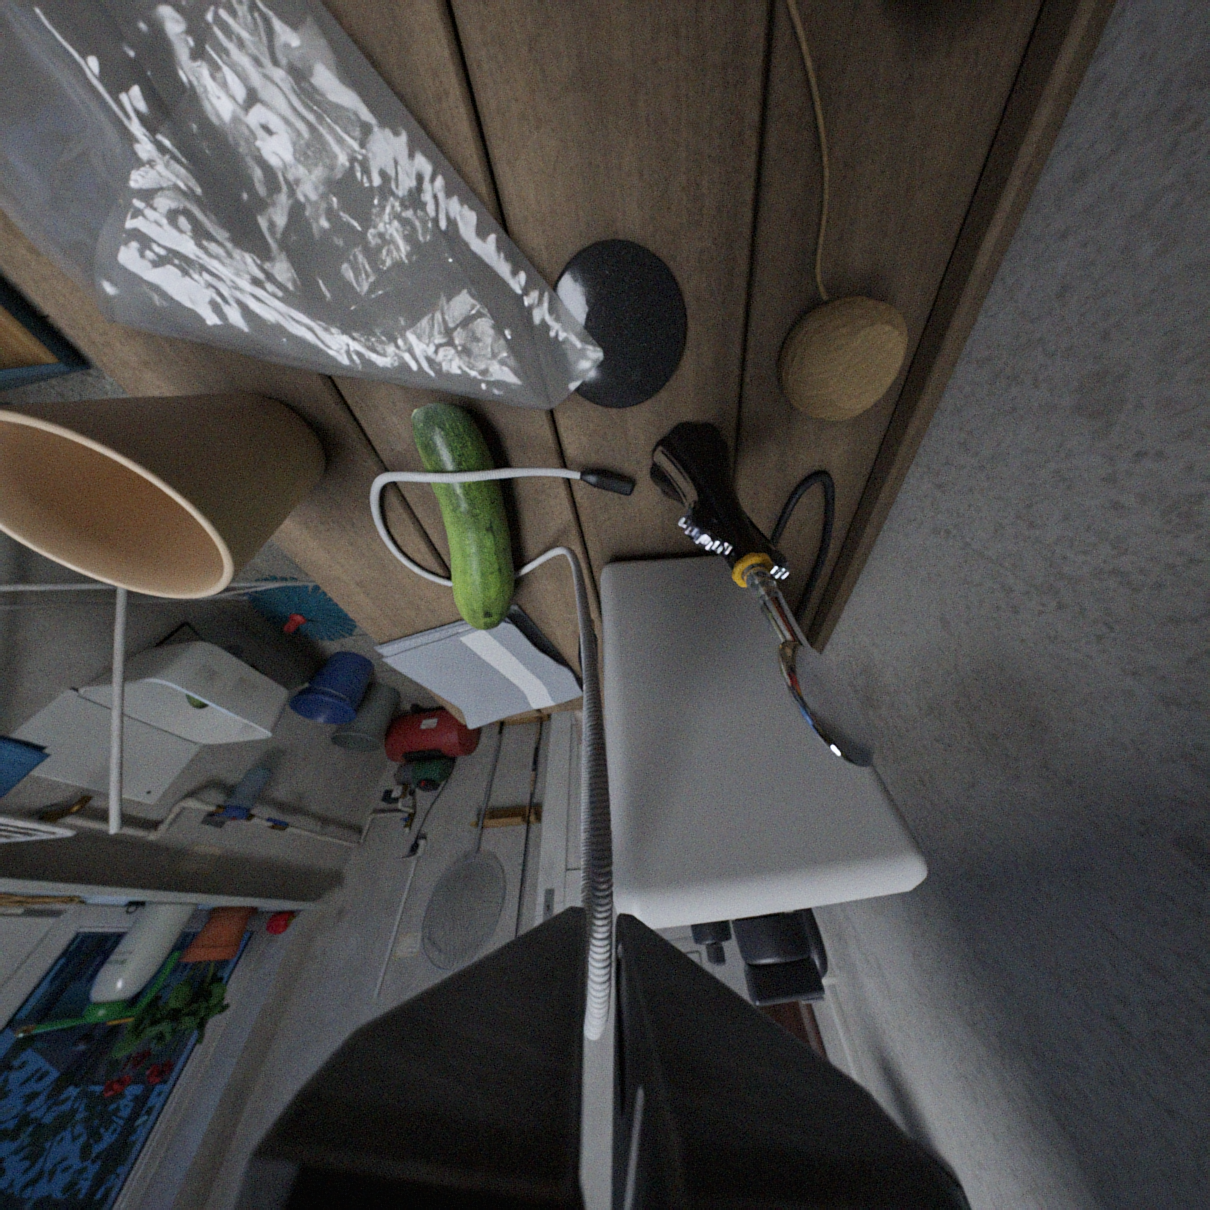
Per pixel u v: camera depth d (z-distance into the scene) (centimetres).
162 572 14.4
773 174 13.4
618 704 16.9
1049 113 11.2
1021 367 14.7
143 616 100.2
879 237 15.0
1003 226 13.3
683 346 17.7
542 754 185.4
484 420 19.4
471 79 11.2
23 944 74.8
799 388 16.4
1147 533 11.6
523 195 13.3
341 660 149.6
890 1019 31.5
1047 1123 17.2
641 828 12.7
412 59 10.7
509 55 10.8
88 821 81.6
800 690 8.5
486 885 143.1
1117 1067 13.9
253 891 116.9
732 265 15.4
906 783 26.3
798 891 11.2
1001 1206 20.6
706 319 16.9
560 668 36.0
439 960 126.1
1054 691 15.3
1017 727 17.2
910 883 11.4
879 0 10.5
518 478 22.1
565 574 28.2
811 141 12.8
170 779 100.1
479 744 194.1
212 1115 94.6
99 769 86.1
